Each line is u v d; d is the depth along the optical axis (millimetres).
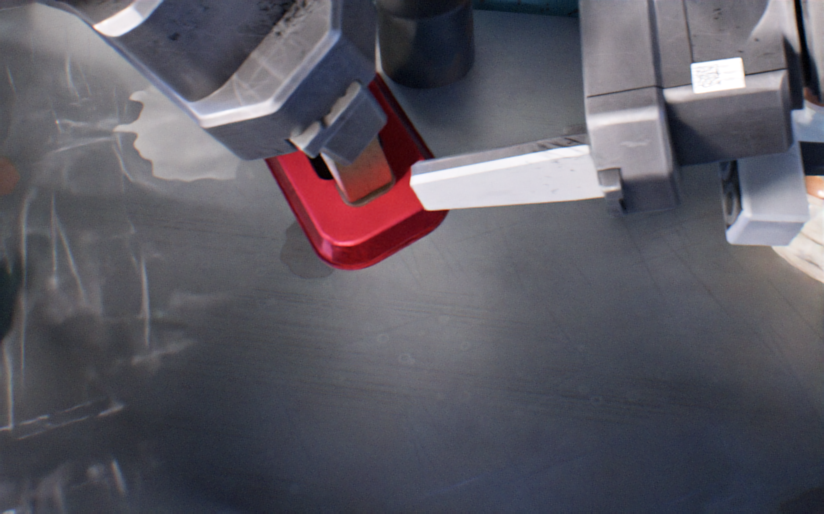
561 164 442
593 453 587
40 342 642
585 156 438
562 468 581
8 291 670
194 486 576
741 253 683
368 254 480
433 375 623
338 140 423
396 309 657
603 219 705
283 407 610
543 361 629
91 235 701
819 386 614
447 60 788
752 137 447
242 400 613
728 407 605
